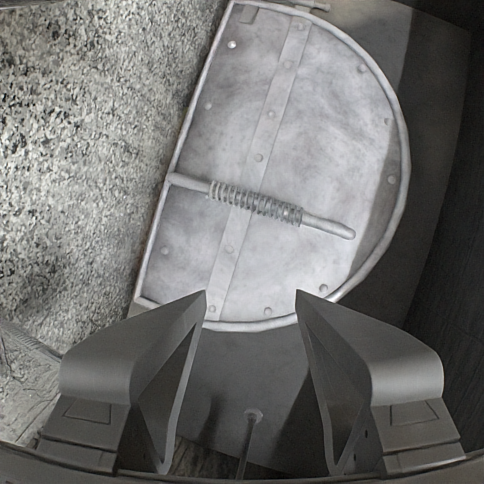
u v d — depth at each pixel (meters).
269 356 0.578
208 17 0.502
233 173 0.550
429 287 0.479
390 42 0.507
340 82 0.518
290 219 0.489
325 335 0.100
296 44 0.521
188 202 0.569
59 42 0.237
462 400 0.291
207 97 0.557
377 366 0.068
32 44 0.210
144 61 0.383
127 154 0.435
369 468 0.061
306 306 0.124
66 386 0.069
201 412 0.606
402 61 0.506
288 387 0.576
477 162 0.411
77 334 0.445
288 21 0.526
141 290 0.598
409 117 0.513
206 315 0.579
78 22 0.246
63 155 0.307
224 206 0.556
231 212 0.551
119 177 0.435
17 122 0.231
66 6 0.222
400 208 0.510
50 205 0.313
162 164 0.560
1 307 0.276
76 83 0.283
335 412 0.095
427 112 0.506
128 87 0.374
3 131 0.220
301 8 0.517
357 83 0.514
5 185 0.243
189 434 0.614
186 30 0.451
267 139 0.534
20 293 0.302
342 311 0.107
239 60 0.541
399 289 0.534
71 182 0.336
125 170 0.445
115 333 0.088
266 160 0.536
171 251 0.581
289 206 0.481
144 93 0.416
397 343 0.077
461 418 0.278
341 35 0.506
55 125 0.279
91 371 0.069
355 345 0.079
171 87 0.484
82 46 0.267
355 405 0.097
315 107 0.524
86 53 0.277
